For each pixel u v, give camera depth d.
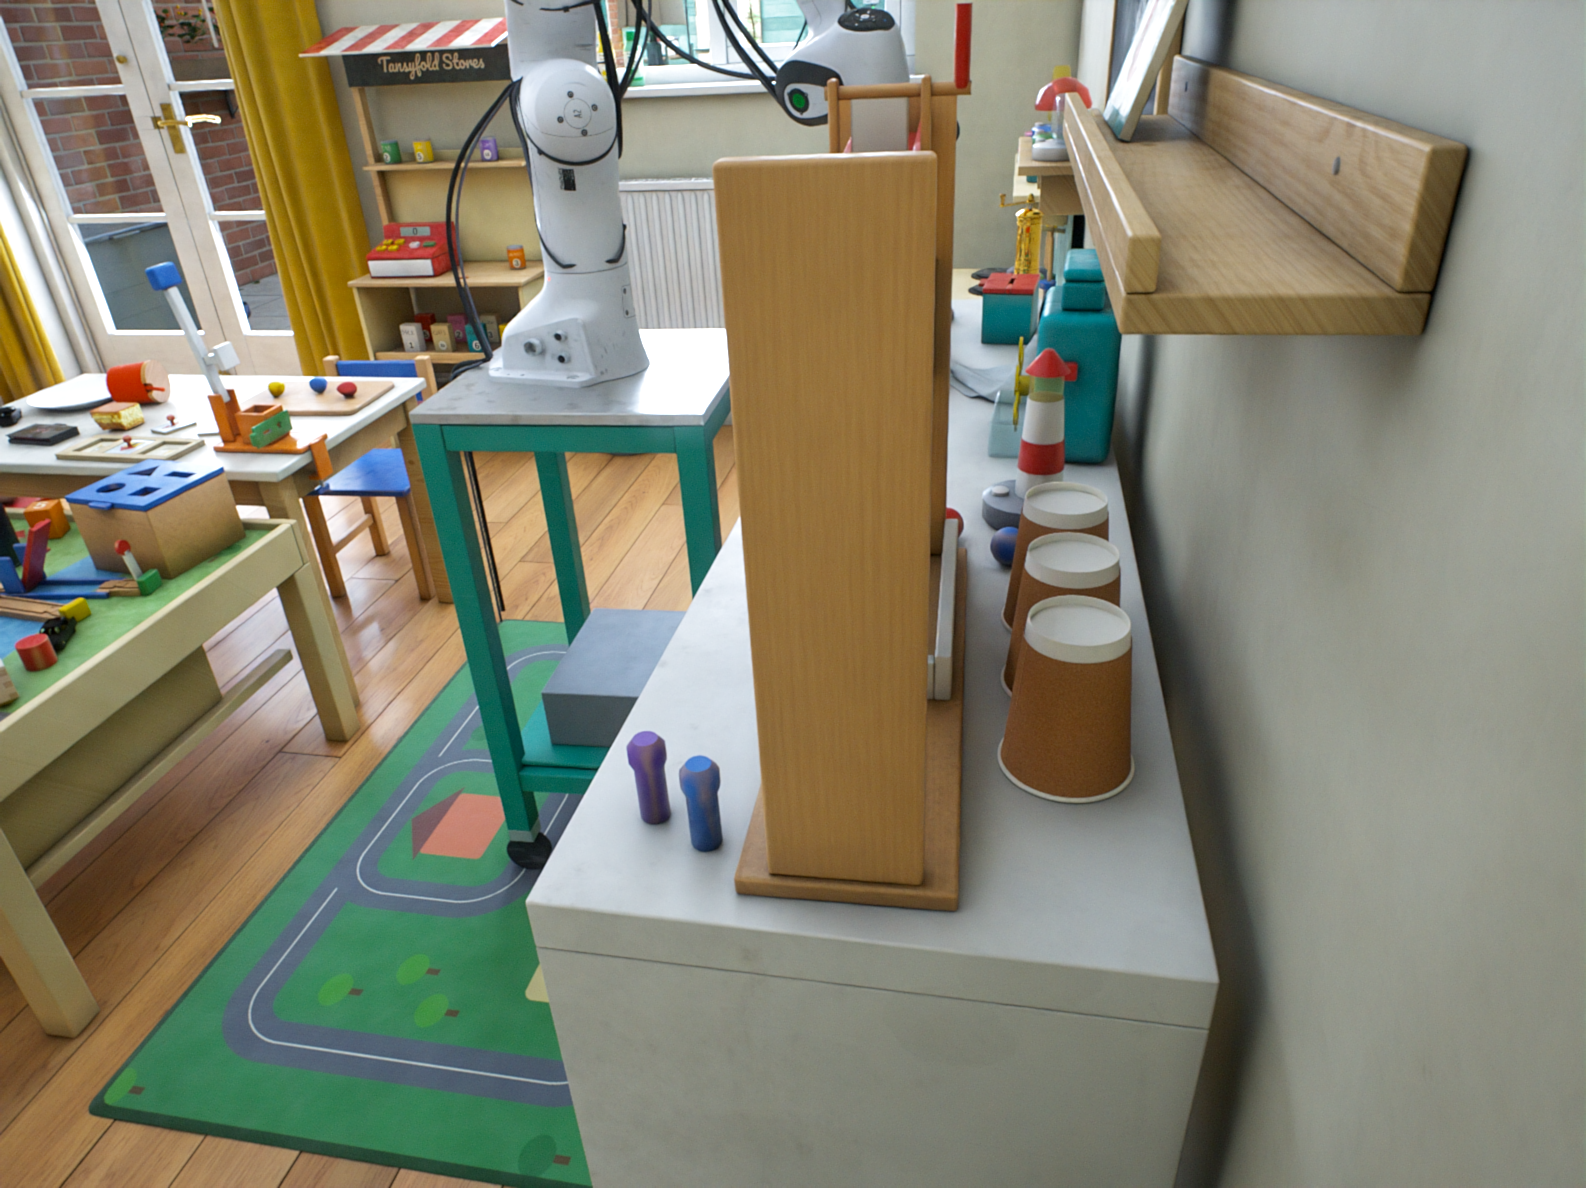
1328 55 0.531
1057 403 0.969
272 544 1.832
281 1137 1.329
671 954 0.615
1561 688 0.284
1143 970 0.552
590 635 1.755
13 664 1.520
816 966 0.596
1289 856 0.524
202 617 1.679
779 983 0.609
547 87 1.196
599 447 1.323
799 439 0.470
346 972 1.558
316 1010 1.499
